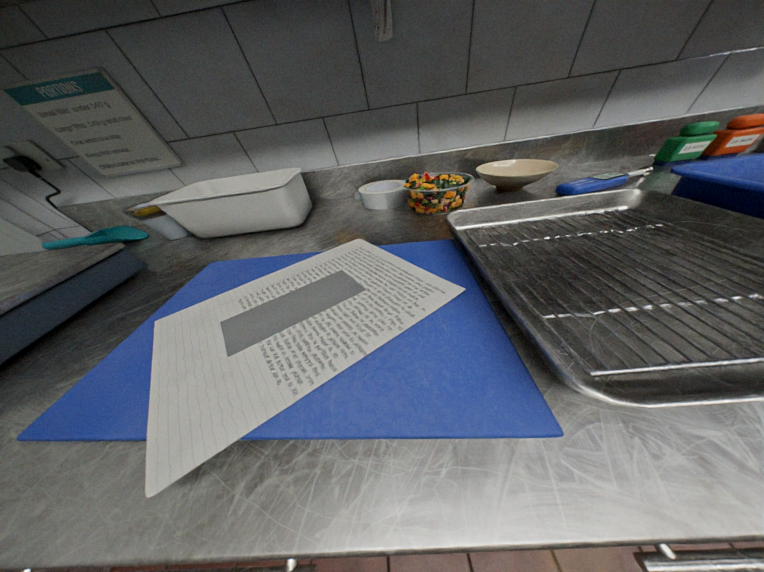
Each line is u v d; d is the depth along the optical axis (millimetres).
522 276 268
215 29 388
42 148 514
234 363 206
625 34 419
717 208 267
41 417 189
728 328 185
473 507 124
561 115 516
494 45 421
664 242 265
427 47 419
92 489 153
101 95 443
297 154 552
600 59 444
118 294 358
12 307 258
